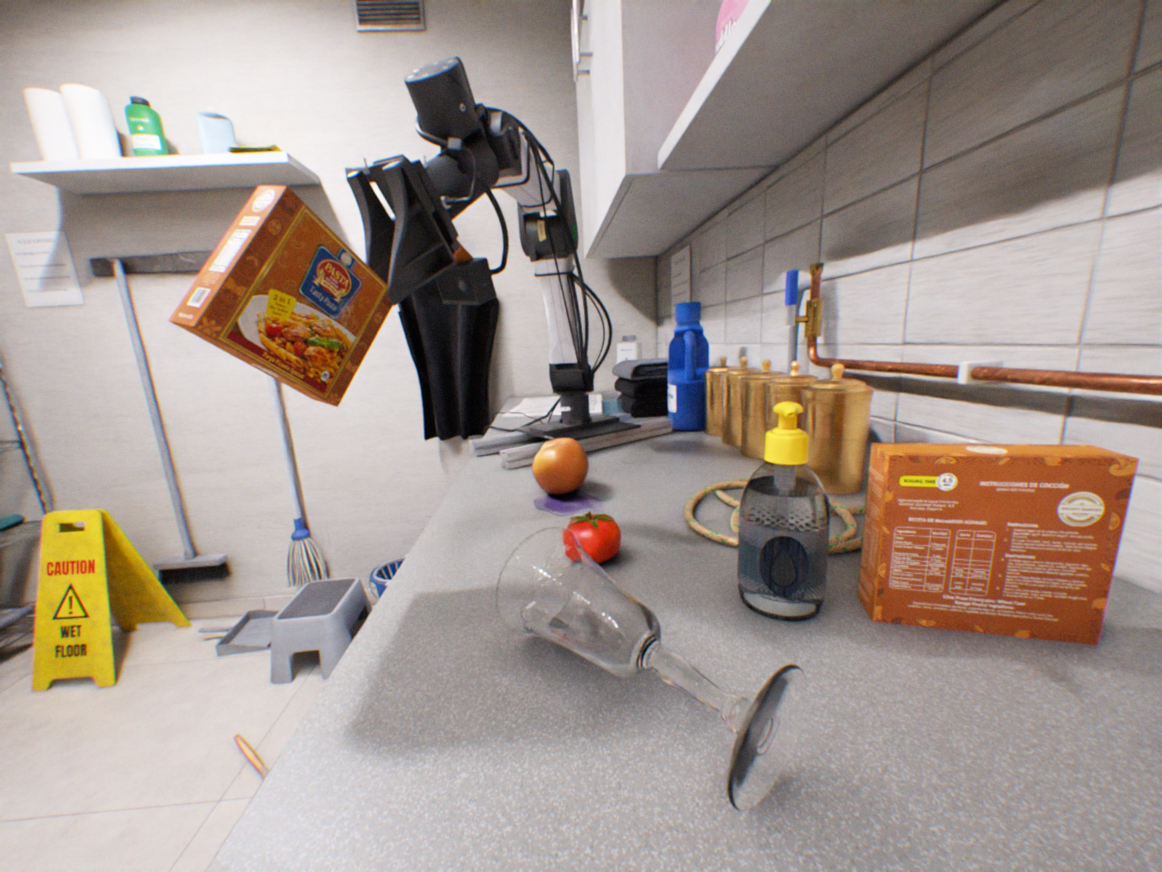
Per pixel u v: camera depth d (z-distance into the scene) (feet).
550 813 0.703
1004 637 1.032
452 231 1.555
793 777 0.738
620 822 0.684
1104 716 0.816
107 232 5.580
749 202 3.292
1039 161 1.394
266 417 6.157
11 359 5.831
